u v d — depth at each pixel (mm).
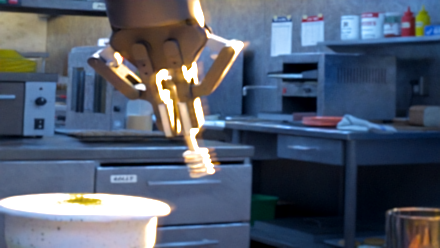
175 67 798
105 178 2695
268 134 4868
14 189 2582
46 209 503
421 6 4794
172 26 796
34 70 3173
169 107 824
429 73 4697
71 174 2654
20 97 3052
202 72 6046
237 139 4712
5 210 503
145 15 772
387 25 4667
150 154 2757
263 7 6102
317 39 5556
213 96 6061
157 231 2744
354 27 4946
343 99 4562
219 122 4841
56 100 7312
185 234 2780
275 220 4727
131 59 814
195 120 817
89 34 8627
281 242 4263
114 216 490
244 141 4822
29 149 2609
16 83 3052
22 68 3102
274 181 5808
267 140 4862
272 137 4876
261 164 5954
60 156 2644
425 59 4732
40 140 2956
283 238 4375
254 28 6177
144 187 2742
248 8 6265
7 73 3039
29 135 3204
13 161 2594
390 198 4857
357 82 4606
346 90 4575
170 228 2762
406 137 4000
